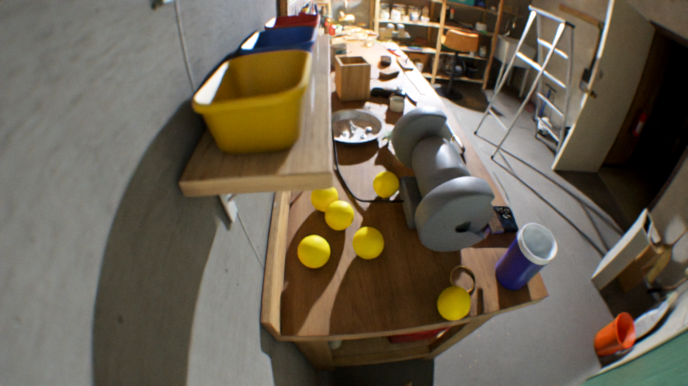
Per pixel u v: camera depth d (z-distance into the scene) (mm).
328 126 262
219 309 272
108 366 83
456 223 512
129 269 132
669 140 2121
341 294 553
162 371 137
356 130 978
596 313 1242
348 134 958
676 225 1099
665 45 1044
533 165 2353
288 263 600
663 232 1280
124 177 134
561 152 2144
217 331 255
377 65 1498
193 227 236
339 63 1036
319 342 685
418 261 612
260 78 282
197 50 225
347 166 837
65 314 63
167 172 192
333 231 667
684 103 1522
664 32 798
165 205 188
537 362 1105
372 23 3210
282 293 542
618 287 1343
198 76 237
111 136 118
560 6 2220
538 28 1769
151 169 168
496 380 1077
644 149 2925
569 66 1592
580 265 1538
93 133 99
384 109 1100
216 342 246
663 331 591
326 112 282
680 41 655
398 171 827
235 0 303
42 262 55
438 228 517
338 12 3092
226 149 219
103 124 108
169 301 175
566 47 2444
